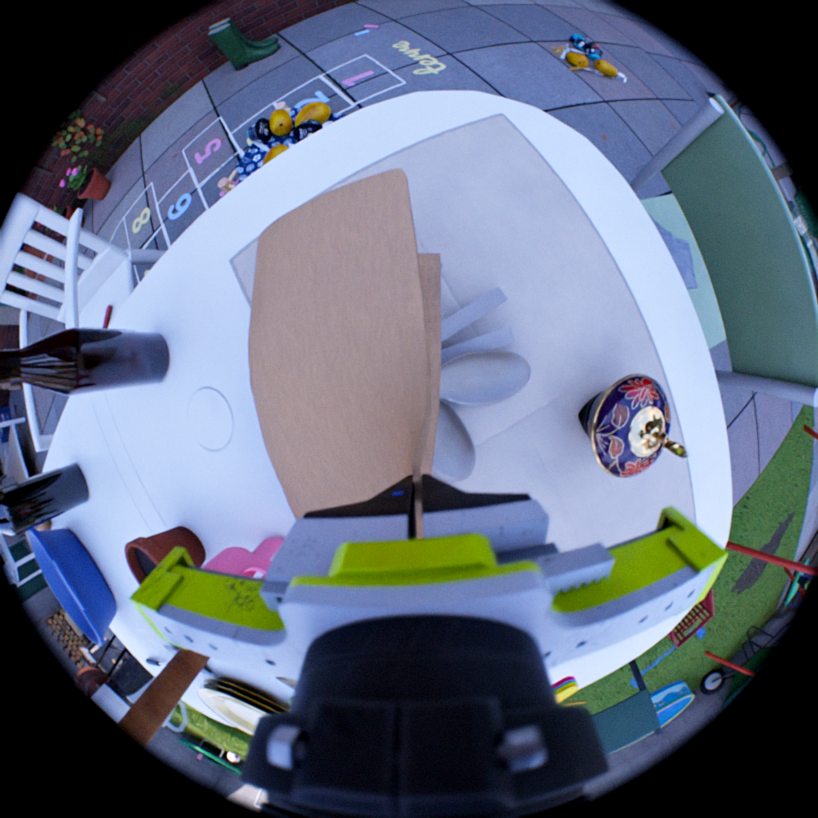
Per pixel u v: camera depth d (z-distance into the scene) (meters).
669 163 0.222
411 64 0.805
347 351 0.150
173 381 0.259
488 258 0.228
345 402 0.160
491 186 0.220
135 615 0.331
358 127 0.220
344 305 0.146
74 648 1.321
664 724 0.953
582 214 0.217
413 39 0.770
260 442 0.259
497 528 0.078
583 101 0.772
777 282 0.141
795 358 0.142
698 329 0.220
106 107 0.486
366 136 0.221
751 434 0.884
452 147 0.217
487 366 0.233
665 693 1.040
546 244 0.223
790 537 0.907
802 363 0.131
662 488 0.240
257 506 0.268
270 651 0.051
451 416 0.234
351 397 0.158
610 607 0.051
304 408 0.168
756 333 0.204
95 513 0.302
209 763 1.660
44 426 1.179
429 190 0.224
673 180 0.235
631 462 0.178
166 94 0.753
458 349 0.224
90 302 0.572
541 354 0.234
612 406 0.180
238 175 0.908
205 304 0.248
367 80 0.829
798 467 0.856
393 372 0.144
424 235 0.229
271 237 0.161
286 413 0.171
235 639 0.051
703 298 0.444
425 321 0.135
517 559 0.076
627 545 0.070
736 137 0.093
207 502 0.272
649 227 0.213
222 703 0.301
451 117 0.213
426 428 0.135
